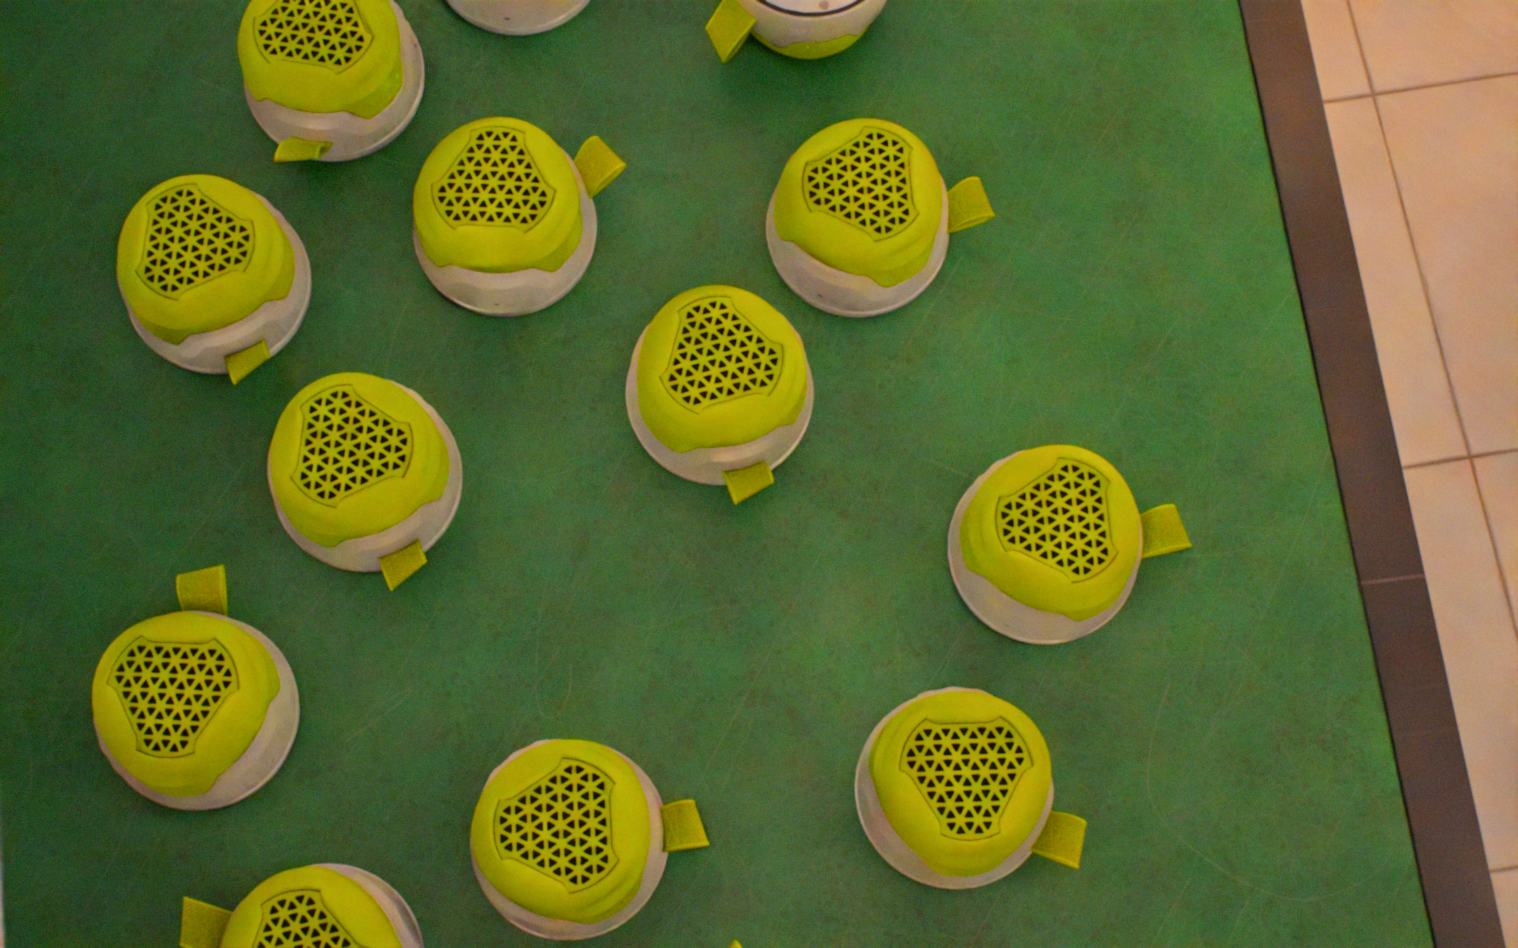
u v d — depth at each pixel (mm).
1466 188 1867
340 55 960
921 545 962
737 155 1012
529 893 865
